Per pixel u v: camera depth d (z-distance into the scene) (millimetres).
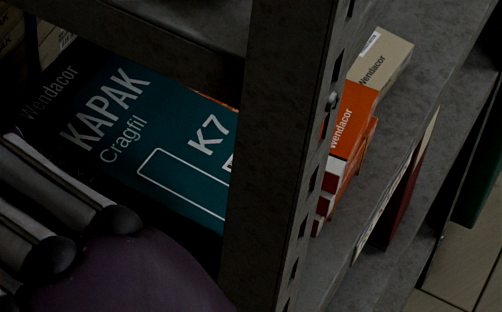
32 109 763
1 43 828
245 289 645
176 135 760
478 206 1793
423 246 1784
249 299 650
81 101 770
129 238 335
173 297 331
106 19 549
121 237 335
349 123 866
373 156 936
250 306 655
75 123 759
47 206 352
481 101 1470
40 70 910
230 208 599
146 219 747
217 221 723
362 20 550
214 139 761
